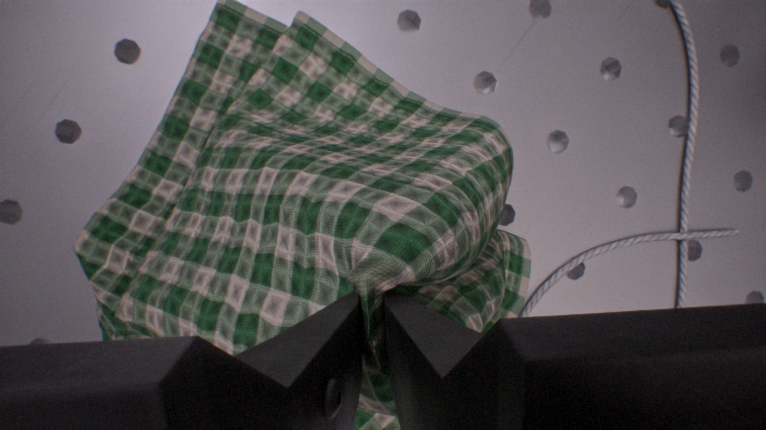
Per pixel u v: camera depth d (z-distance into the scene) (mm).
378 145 177
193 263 163
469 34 226
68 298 217
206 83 210
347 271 112
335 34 209
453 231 115
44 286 215
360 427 228
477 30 226
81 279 217
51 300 216
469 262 137
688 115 239
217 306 147
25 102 209
